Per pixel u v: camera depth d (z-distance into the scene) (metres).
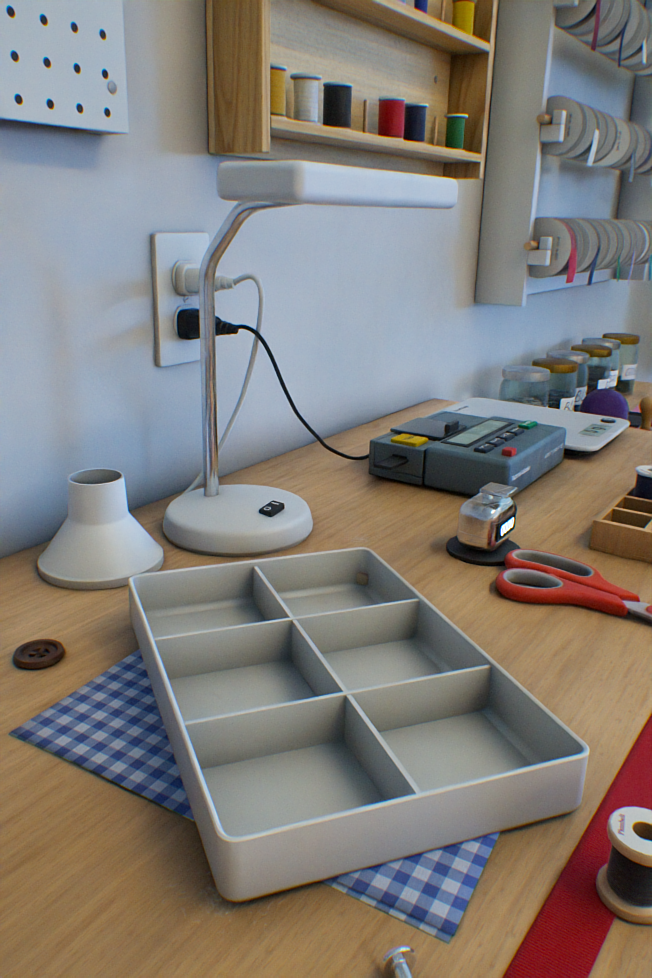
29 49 0.531
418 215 1.067
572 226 1.228
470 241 1.216
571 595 0.561
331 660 0.481
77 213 0.621
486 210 1.221
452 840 0.340
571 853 0.344
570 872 0.333
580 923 0.309
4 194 0.567
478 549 0.631
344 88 0.792
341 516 0.722
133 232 0.671
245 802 0.362
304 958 0.292
